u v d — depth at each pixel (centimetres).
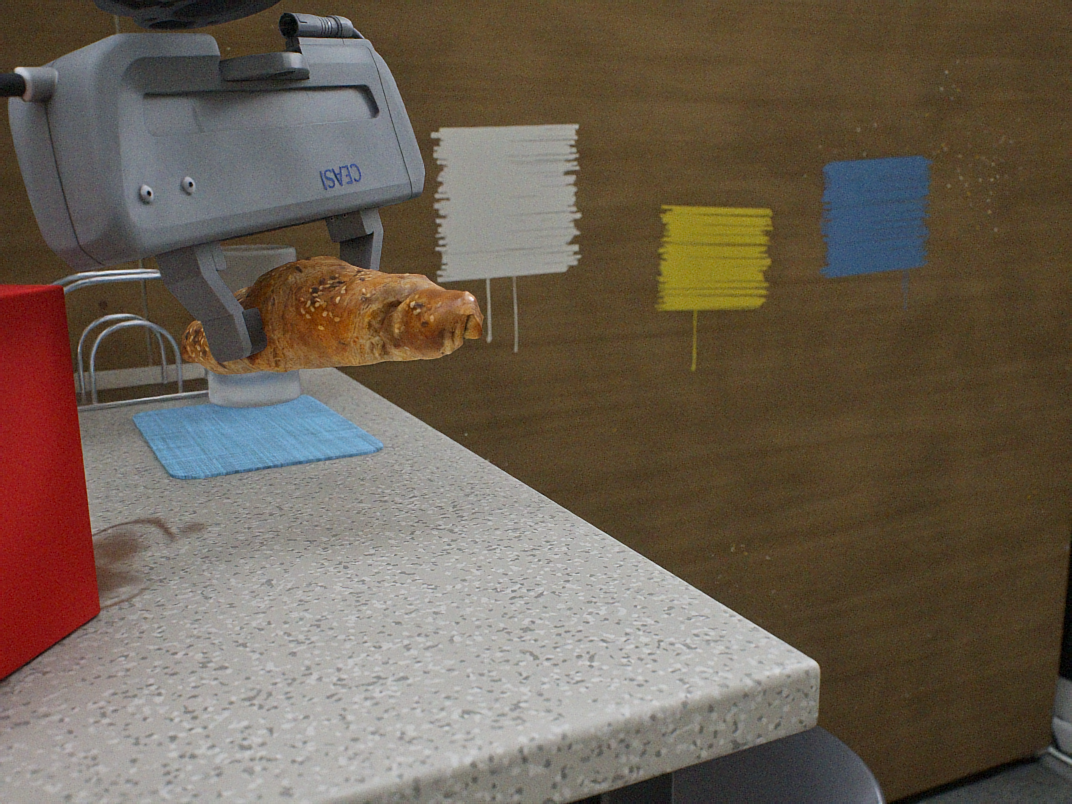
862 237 124.3
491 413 108.0
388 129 49.3
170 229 37.0
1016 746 155.0
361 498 52.8
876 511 133.8
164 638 37.2
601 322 111.5
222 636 37.3
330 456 60.0
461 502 51.9
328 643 36.6
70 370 37.1
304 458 59.7
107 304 90.4
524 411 109.6
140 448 63.2
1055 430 145.3
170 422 68.9
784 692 34.1
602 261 110.1
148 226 36.1
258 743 30.3
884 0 119.1
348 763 29.2
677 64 109.4
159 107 37.6
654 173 110.7
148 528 48.9
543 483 112.2
